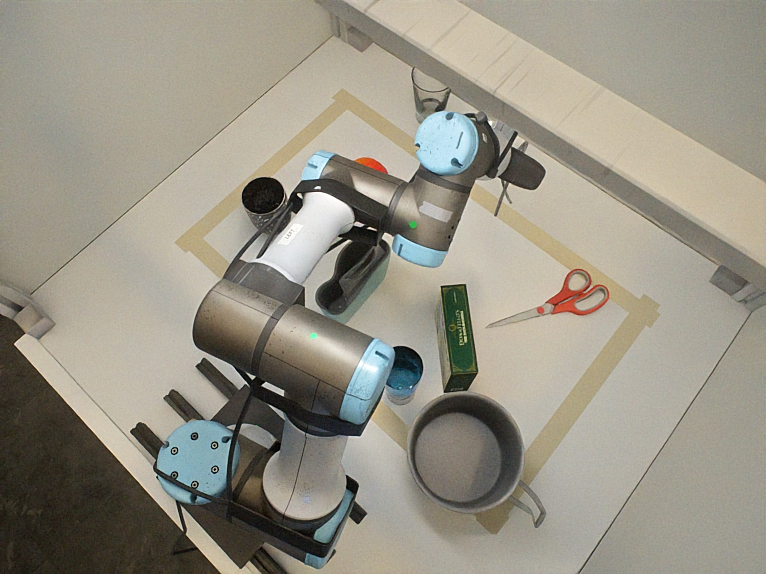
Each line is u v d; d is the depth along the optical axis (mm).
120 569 1477
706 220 223
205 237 970
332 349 454
